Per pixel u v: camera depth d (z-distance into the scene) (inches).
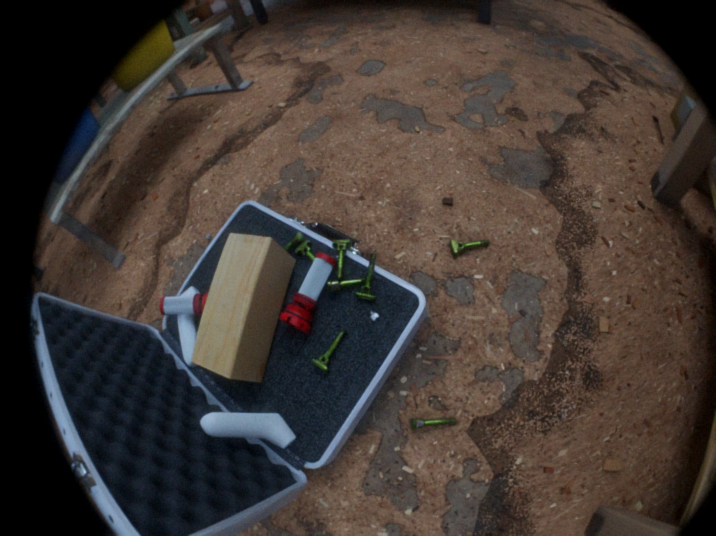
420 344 21.22
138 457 9.21
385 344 19.37
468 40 33.24
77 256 29.42
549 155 25.20
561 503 16.31
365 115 28.86
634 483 15.38
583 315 20.51
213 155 30.09
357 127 28.34
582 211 22.95
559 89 28.49
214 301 17.40
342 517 17.95
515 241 22.82
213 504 10.20
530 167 24.89
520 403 19.26
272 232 22.89
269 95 32.17
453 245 22.43
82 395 8.80
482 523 16.92
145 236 27.20
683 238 20.56
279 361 19.69
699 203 21.82
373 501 18.19
